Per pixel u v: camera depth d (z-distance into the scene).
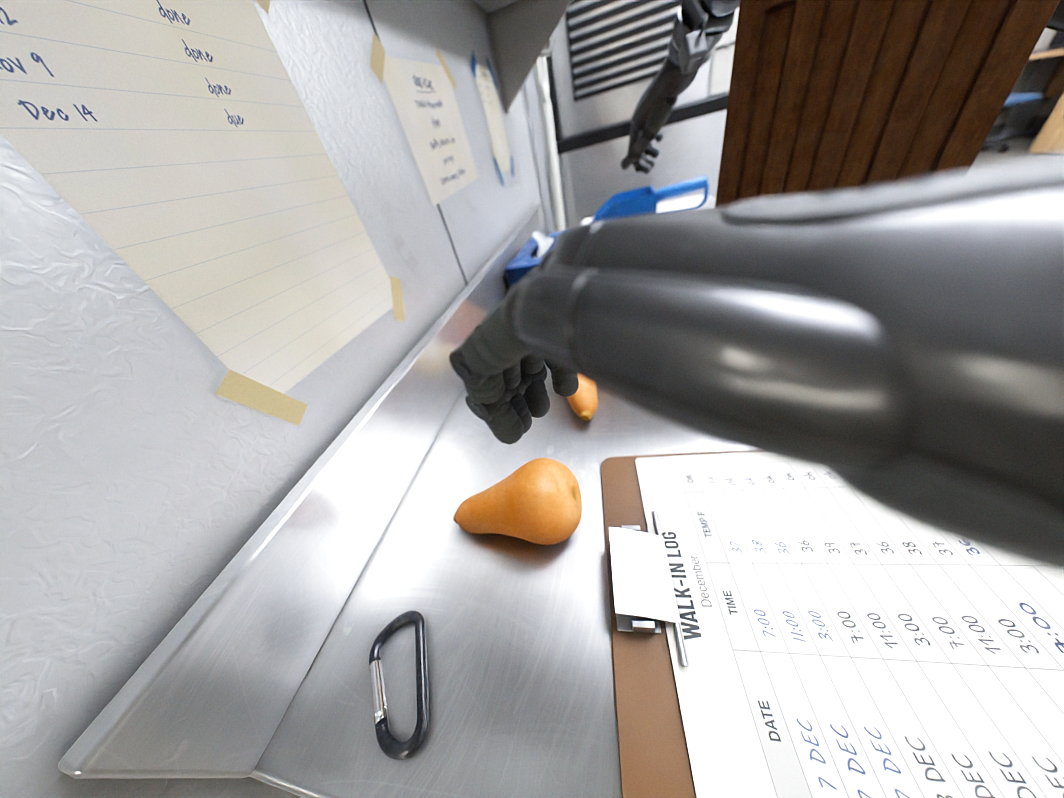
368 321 0.335
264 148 0.244
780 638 0.189
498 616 0.235
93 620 0.158
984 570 0.192
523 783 0.171
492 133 0.721
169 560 0.185
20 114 0.143
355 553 0.279
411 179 0.428
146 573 0.176
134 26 0.180
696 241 0.054
